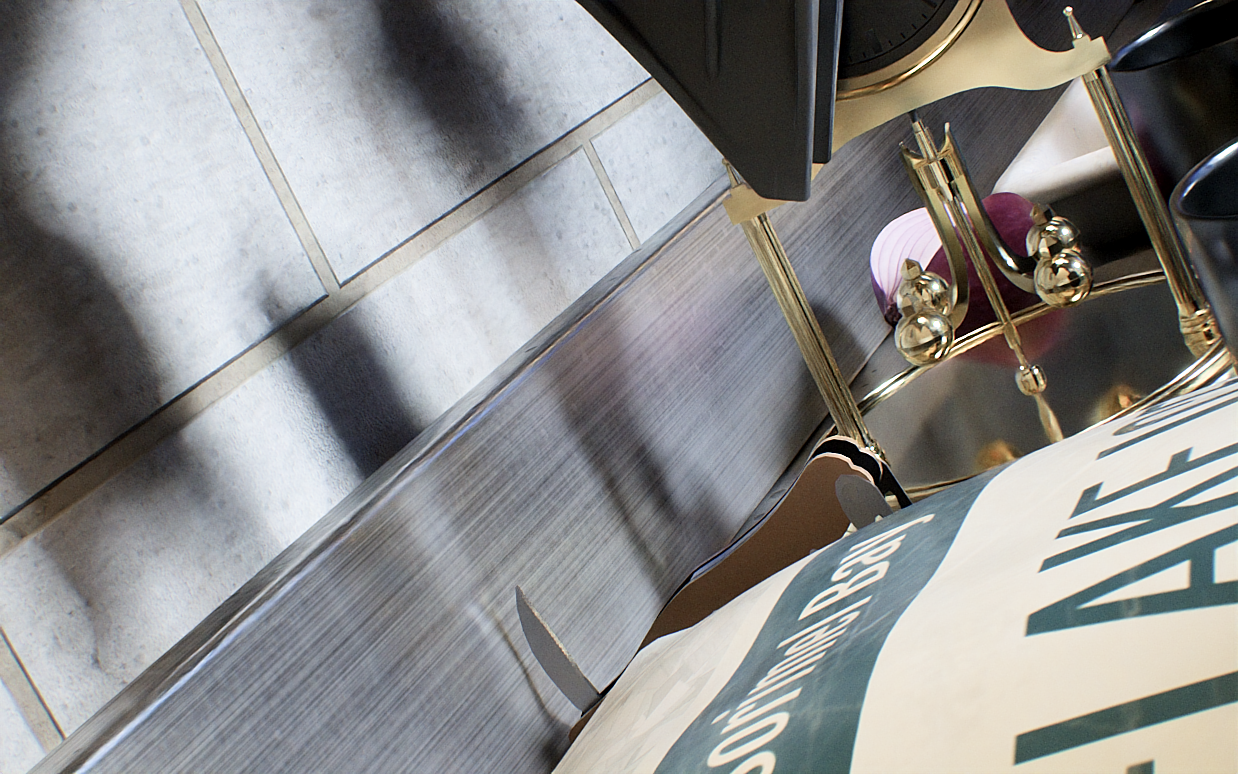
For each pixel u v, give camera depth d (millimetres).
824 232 814
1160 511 277
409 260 705
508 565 563
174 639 555
